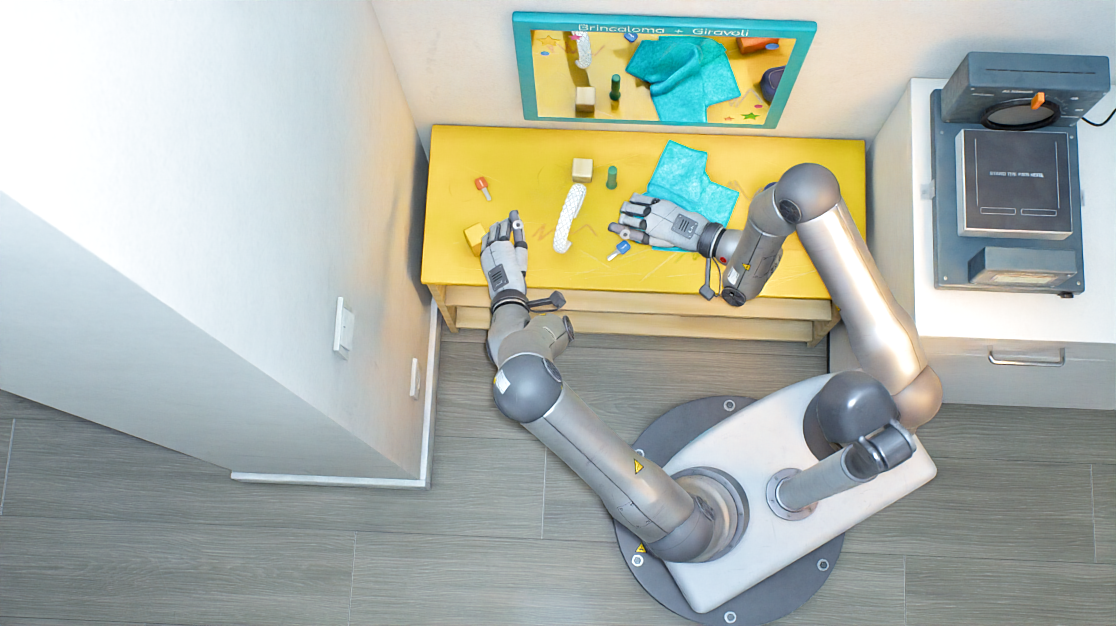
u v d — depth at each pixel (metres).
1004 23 1.992
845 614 2.836
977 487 2.895
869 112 2.375
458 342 2.989
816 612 2.838
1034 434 2.920
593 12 2.017
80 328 1.234
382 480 2.823
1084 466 2.902
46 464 2.938
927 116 2.188
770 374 2.961
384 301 2.257
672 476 2.070
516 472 2.918
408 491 2.912
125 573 2.879
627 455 1.789
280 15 1.454
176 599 2.865
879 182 2.439
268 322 1.456
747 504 2.072
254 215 1.378
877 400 1.422
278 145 1.469
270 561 2.881
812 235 1.824
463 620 2.845
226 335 1.291
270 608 2.857
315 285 1.693
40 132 0.843
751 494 2.091
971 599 2.839
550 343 1.845
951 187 2.123
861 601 2.842
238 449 2.329
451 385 2.966
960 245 2.100
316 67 1.647
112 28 0.959
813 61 2.163
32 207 0.836
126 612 2.860
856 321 1.871
